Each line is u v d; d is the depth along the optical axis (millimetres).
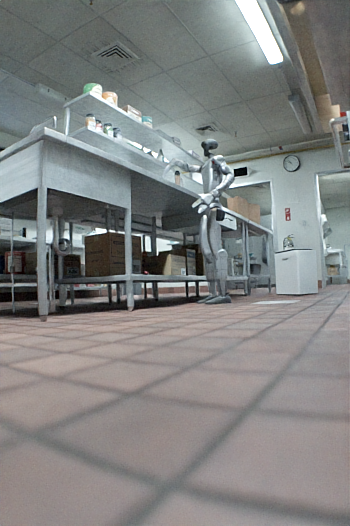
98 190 1790
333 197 10207
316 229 5966
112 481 207
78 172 1658
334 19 523
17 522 153
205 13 2780
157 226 3974
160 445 265
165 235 4715
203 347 726
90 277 2162
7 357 634
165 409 353
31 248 4719
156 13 2755
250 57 3506
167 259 2642
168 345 781
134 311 1994
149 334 973
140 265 2471
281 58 3396
